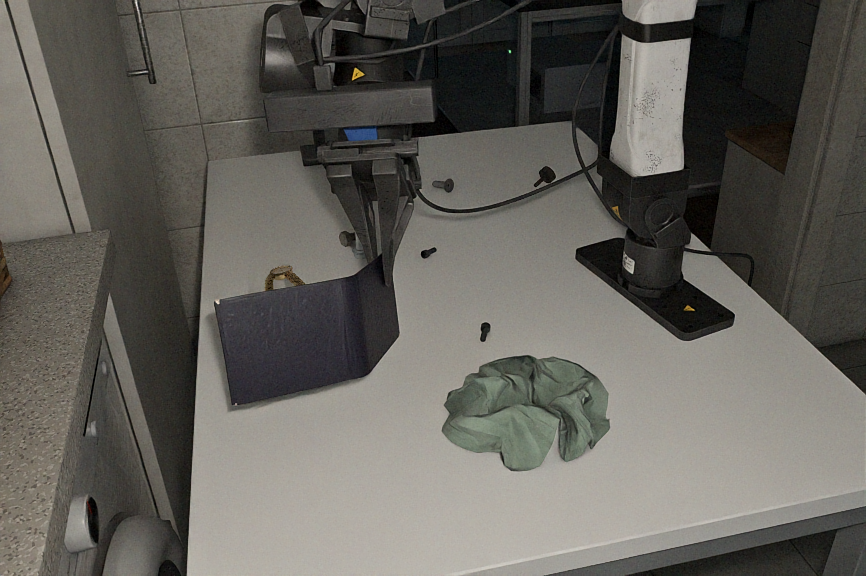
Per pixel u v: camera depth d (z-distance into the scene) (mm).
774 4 3506
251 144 1482
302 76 656
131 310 1032
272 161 1243
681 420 706
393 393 751
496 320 849
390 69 672
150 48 1356
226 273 952
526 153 1238
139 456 1037
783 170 2066
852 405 715
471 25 4412
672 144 775
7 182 824
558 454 674
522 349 803
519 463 655
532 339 817
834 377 749
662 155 776
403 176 649
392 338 715
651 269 846
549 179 1128
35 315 726
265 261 974
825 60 1738
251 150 1487
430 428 707
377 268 683
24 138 806
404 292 903
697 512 615
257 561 589
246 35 1383
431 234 1020
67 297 751
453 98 3284
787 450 669
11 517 519
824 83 1752
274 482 657
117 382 975
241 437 705
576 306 867
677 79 745
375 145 630
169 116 1420
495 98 3267
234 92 1427
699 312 831
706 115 3024
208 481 660
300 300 610
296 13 633
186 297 1605
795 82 3269
